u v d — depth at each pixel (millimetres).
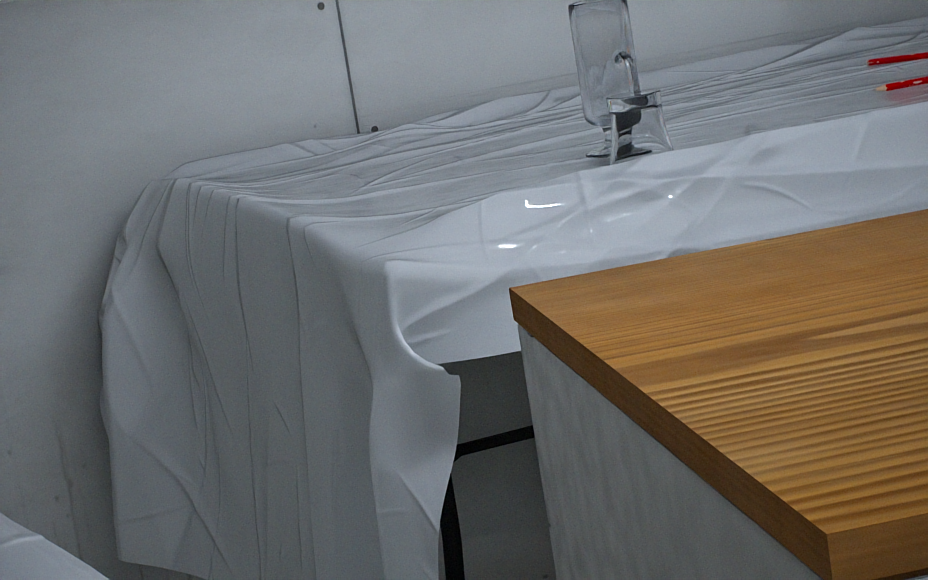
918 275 1302
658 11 2956
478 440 2710
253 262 2265
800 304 1277
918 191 2155
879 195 2140
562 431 1373
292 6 2786
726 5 2989
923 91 2428
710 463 1030
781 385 1106
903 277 1303
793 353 1166
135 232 2598
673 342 1235
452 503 2747
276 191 2444
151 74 2734
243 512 2451
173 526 2591
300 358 2172
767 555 962
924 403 1032
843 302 1264
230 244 2321
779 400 1078
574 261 2019
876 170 2141
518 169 2331
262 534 2413
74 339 2732
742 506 988
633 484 1201
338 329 2106
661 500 1142
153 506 2599
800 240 1462
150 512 2602
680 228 2065
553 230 2026
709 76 2881
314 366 2145
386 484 1985
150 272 2563
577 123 2634
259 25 2774
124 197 2737
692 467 1065
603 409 1242
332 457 2149
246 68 2773
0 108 2675
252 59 2775
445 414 1946
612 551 1289
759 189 2099
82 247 2725
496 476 2940
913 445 969
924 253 1360
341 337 2107
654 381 1155
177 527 2589
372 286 1968
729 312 1286
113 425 2597
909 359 1115
